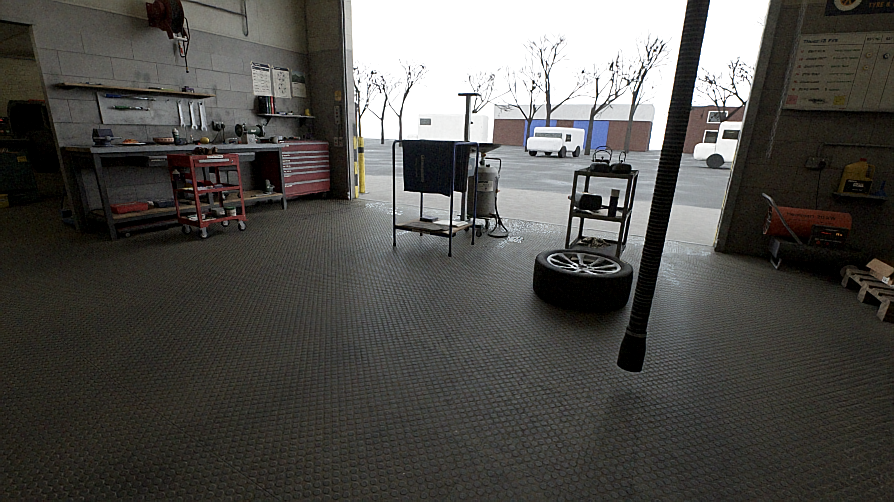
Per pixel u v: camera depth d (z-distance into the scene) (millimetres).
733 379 1835
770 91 3512
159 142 4178
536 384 1774
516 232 4559
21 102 5517
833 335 2278
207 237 4014
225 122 5191
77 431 1403
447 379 1795
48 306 2379
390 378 1790
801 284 3117
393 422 1517
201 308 2425
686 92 1414
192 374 1769
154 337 2070
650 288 1649
